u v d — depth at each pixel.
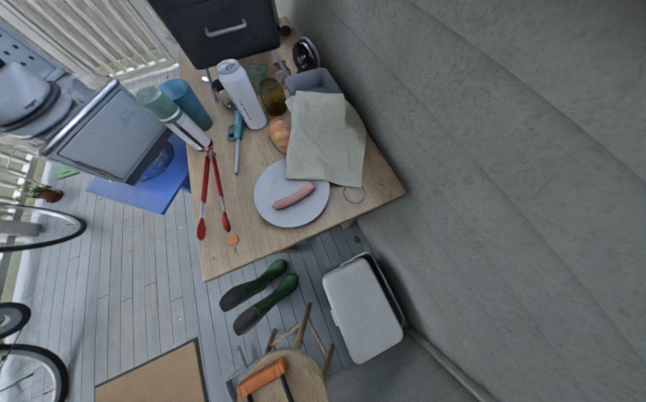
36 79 0.300
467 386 0.492
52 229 1.148
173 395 0.797
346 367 0.844
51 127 0.324
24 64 0.340
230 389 0.796
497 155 0.225
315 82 0.534
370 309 0.662
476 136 0.241
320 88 0.549
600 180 0.152
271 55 0.633
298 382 0.498
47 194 1.178
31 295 0.979
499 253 0.274
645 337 0.150
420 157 0.362
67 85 0.379
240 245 0.362
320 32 0.567
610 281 0.164
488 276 0.316
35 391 0.795
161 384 0.813
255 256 0.353
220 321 0.931
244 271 1.032
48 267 1.046
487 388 0.439
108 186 0.538
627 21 0.110
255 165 0.441
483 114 0.224
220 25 0.382
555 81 0.152
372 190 0.408
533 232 0.223
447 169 0.312
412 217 0.487
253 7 0.378
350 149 0.431
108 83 0.377
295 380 0.500
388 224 0.672
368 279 0.705
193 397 0.794
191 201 1.219
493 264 0.299
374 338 0.625
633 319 0.155
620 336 0.173
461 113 0.249
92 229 1.146
